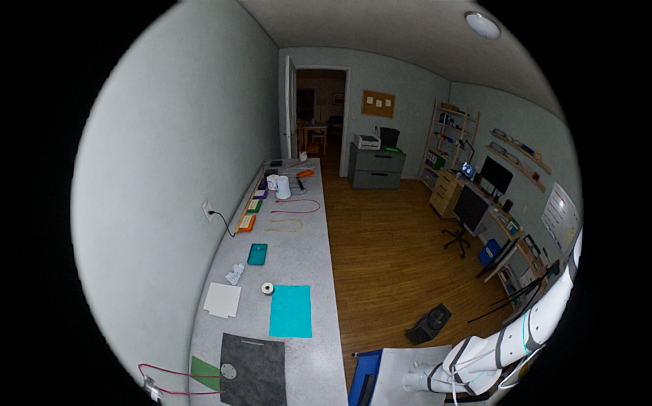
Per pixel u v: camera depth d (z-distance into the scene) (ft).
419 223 7.044
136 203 0.814
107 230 0.367
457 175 5.815
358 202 8.197
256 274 2.258
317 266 2.462
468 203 4.429
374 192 9.046
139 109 0.547
